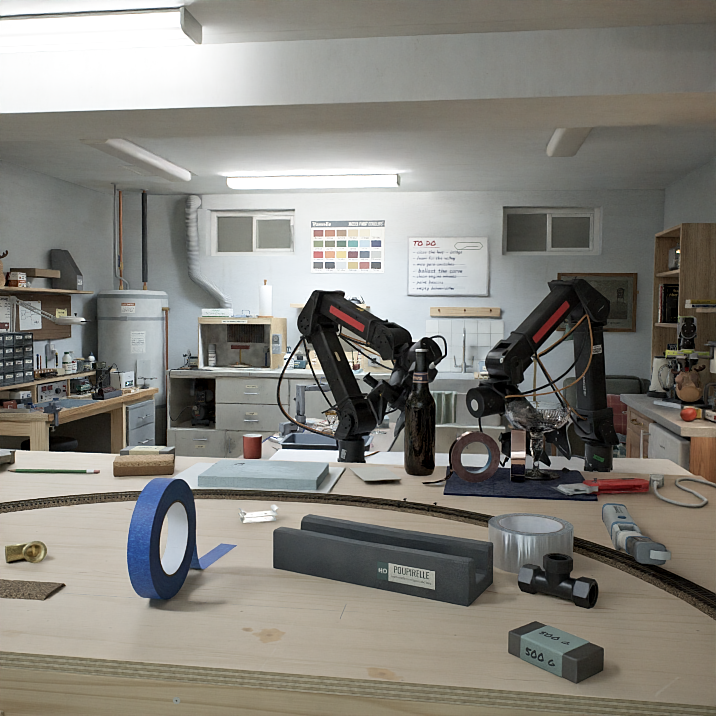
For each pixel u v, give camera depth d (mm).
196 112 2805
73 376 5098
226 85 2714
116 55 2765
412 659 692
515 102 2634
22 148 4533
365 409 1772
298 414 3671
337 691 659
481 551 873
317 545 901
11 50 2598
